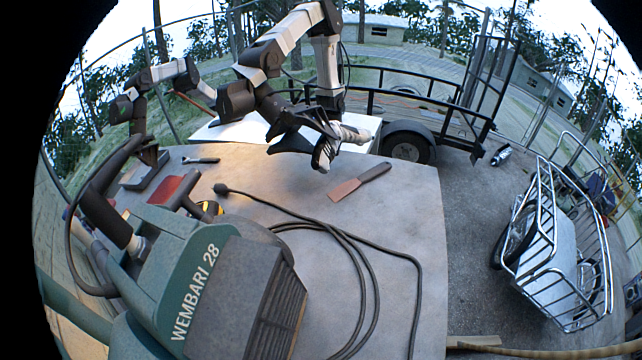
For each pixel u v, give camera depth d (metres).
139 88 0.188
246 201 0.410
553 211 0.688
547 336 0.805
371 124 0.701
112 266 0.059
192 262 0.082
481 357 0.814
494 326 0.920
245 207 0.400
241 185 0.441
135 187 0.422
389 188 0.450
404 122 1.347
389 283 0.318
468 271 1.152
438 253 0.355
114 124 0.157
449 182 1.659
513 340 0.845
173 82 0.350
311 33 0.350
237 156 0.515
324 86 0.497
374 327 0.269
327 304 0.293
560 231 0.974
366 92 1.914
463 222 1.393
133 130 0.229
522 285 0.708
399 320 0.281
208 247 0.095
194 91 0.445
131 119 0.217
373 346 0.257
